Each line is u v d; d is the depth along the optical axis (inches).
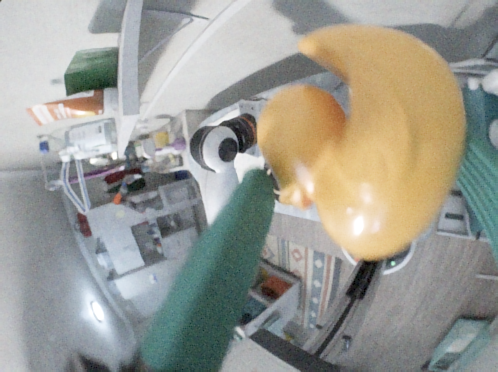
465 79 4.86
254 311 56.98
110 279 100.39
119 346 68.37
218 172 10.43
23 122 10.43
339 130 2.18
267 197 2.81
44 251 40.57
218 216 2.11
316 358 11.32
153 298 136.45
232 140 9.86
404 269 37.57
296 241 69.07
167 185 105.89
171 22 9.41
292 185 2.74
